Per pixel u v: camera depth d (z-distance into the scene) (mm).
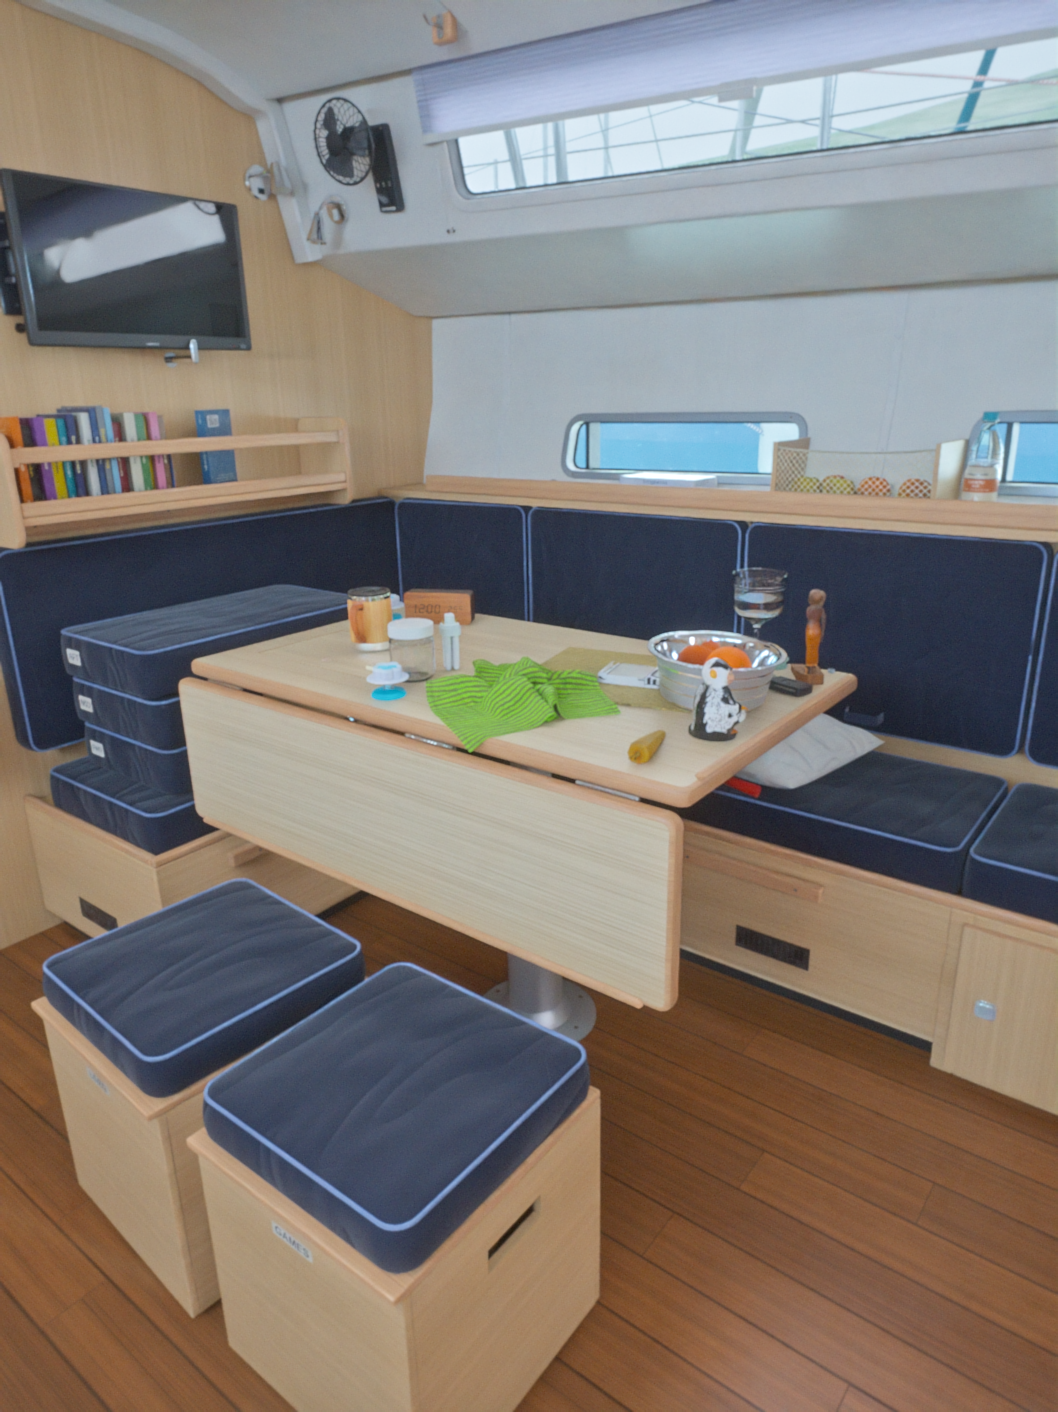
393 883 1570
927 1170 1543
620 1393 1211
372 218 2362
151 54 2119
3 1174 1575
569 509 2507
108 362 2177
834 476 2296
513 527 2627
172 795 1966
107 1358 1269
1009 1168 1544
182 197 2148
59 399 2105
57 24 1968
